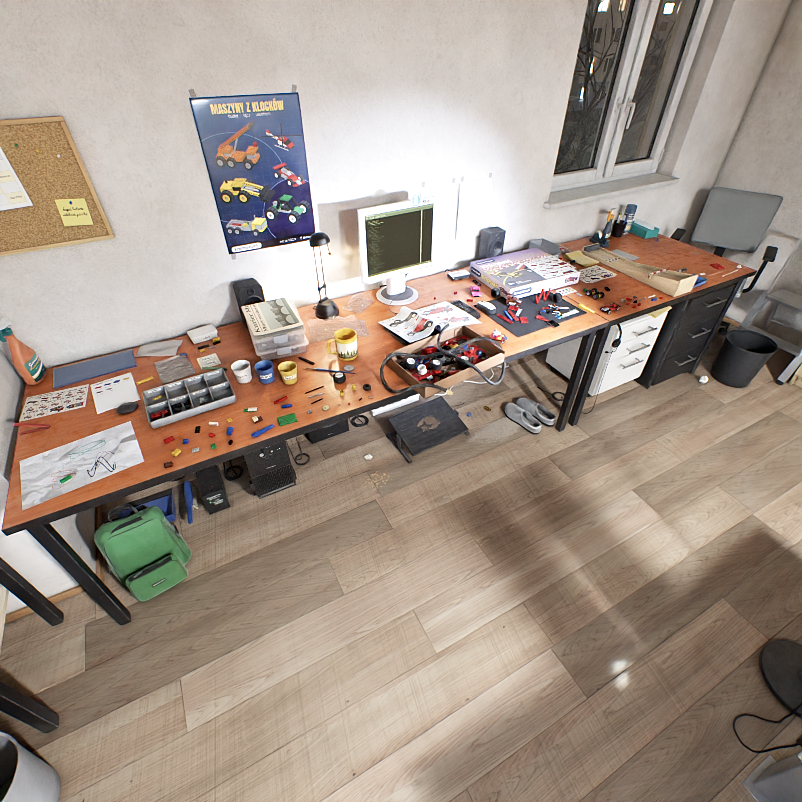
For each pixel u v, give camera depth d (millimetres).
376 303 2272
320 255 2019
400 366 1769
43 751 1483
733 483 2324
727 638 1746
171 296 1957
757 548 2041
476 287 2328
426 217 2110
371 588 1901
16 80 1378
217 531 2116
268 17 1573
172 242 1837
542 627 1778
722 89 2806
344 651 1713
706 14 2551
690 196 3271
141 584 1757
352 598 1869
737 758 1465
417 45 1847
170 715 1558
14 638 1753
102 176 1609
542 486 2313
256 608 1839
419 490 2294
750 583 1915
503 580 1927
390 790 1405
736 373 2854
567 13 2066
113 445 1521
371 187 2100
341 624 1789
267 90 1693
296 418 1617
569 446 2528
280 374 1822
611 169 2889
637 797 1392
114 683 1633
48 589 1815
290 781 1423
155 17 1441
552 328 2085
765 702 1584
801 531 2107
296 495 2272
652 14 2390
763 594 1878
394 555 2018
